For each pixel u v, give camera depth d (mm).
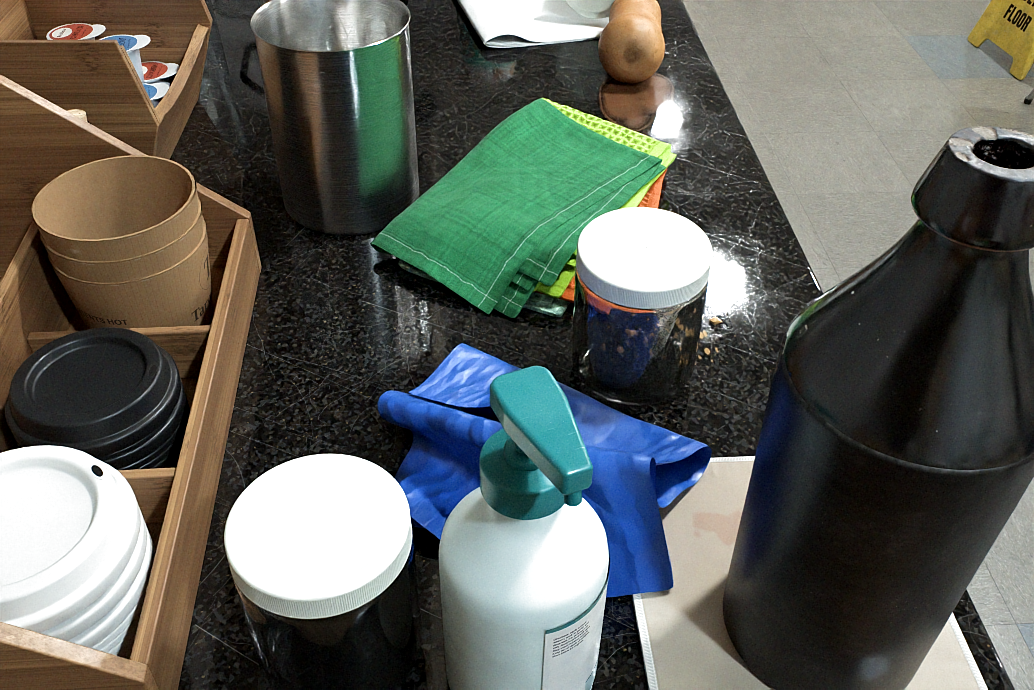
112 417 466
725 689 422
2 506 408
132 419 473
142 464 486
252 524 376
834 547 348
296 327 607
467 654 376
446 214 648
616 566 455
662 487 489
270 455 526
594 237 522
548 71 879
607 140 711
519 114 715
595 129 733
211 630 445
